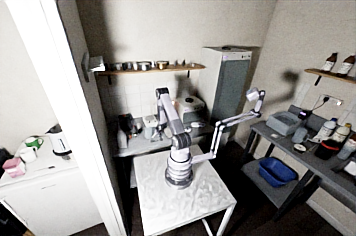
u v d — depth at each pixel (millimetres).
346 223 1596
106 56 1375
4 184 1040
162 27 1442
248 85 2327
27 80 1234
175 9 1410
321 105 1560
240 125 2707
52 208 1230
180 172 952
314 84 1619
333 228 1680
